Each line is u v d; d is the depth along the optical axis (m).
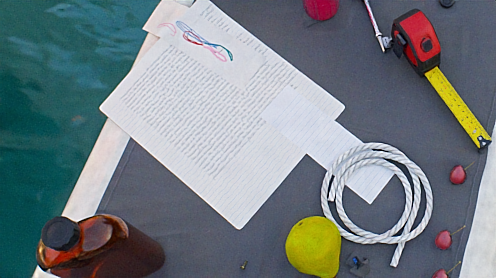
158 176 0.924
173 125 0.954
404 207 0.917
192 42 1.007
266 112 0.965
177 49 1.002
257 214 0.907
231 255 0.884
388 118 0.969
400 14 1.038
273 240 0.894
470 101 0.983
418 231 0.893
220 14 1.028
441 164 0.941
